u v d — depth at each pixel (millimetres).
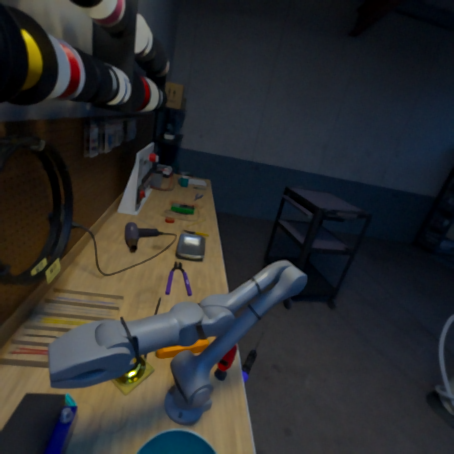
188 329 521
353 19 3731
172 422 645
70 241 1111
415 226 5192
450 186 4713
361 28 3588
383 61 3974
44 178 833
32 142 632
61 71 566
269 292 667
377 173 4698
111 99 946
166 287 1097
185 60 3809
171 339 504
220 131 4243
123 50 1092
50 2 754
